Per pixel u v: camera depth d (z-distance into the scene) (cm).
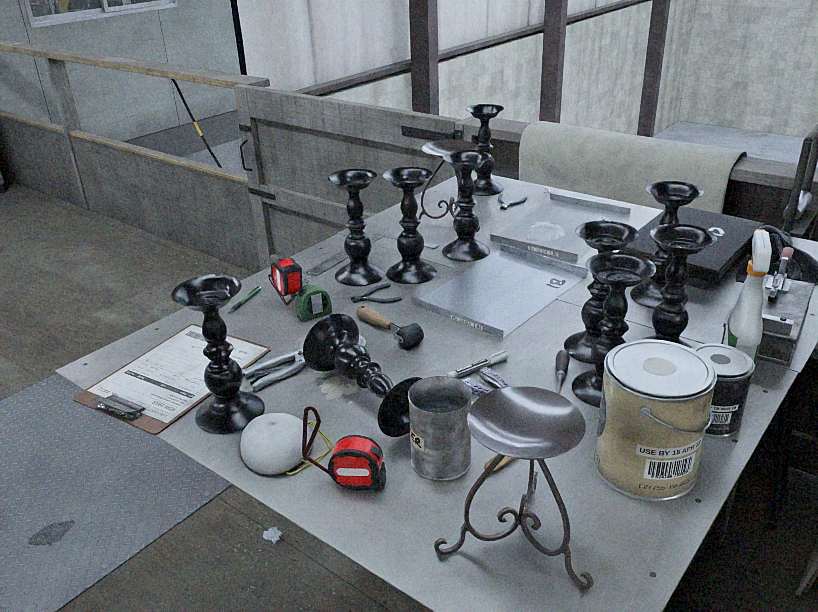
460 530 101.7
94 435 289.7
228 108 747.1
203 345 154.0
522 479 115.4
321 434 126.6
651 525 106.0
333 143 327.6
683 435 104.3
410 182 171.7
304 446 114.3
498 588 97.4
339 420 130.5
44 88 598.7
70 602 220.1
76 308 385.3
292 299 163.5
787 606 209.2
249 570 228.1
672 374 105.8
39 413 304.0
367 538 105.9
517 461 119.2
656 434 104.2
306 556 232.1
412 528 107.3
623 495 111.5
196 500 255.5
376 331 157.1
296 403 135.4
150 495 258.6
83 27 609.8
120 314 377.6
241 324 162.0
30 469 273.3
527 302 165.6
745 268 173.9
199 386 140.8
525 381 138.8
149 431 129.2
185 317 165.8
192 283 124.8
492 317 160.3
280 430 119.9
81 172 497.2
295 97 326.5
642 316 158.3
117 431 291.4
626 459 108.6
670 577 97.9
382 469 114.7
